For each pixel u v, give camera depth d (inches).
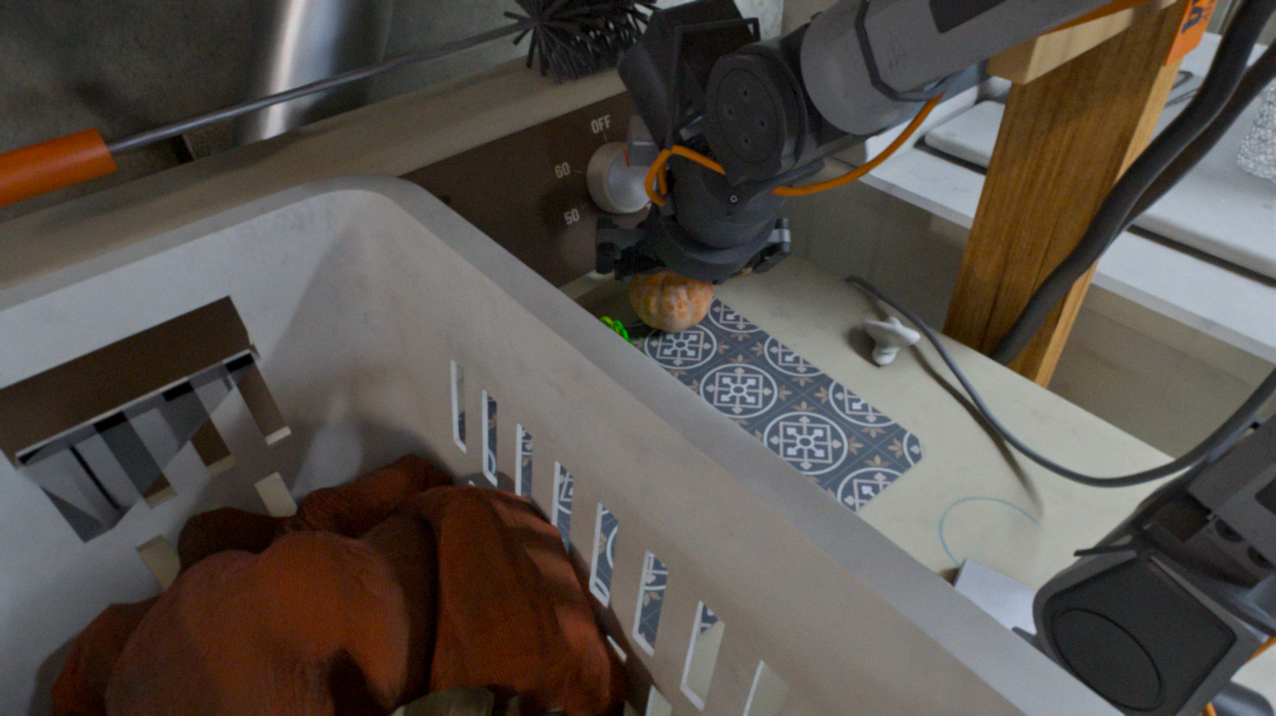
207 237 14.38
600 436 11.84
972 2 9.79
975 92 35.83
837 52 11.97
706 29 15.31
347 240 15.94
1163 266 27.03
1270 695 15.98
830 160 33.71
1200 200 28.61
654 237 19.45
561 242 24.64
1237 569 9.84
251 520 16.38
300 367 16.33
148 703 11.02
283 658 11.36
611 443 11.66
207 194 19.13
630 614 12.84
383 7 25.02
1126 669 11.04
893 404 22.56
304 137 21.39
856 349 24.42
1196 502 12.06
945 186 31.57
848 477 20.47
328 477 17.59
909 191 31.39
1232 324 24.60
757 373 23.59
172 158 26.94
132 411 14.53
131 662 11.32
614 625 13.41
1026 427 21.75
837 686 9.40
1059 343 24.99
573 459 12.71
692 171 16.47
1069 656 11.89
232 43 26.52
